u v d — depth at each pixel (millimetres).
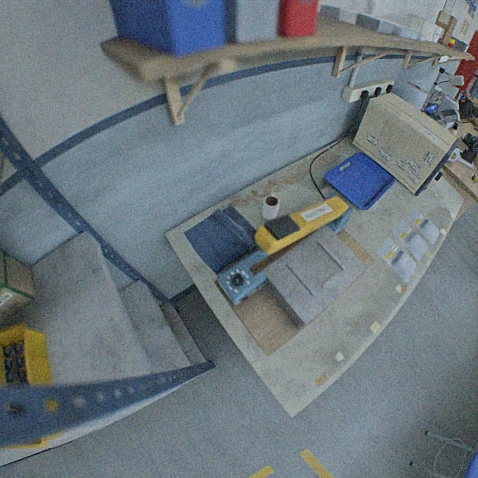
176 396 1080
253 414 1025
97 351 380
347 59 634
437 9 588
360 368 1116
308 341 574
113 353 380
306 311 542
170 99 422
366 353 1159
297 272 585
